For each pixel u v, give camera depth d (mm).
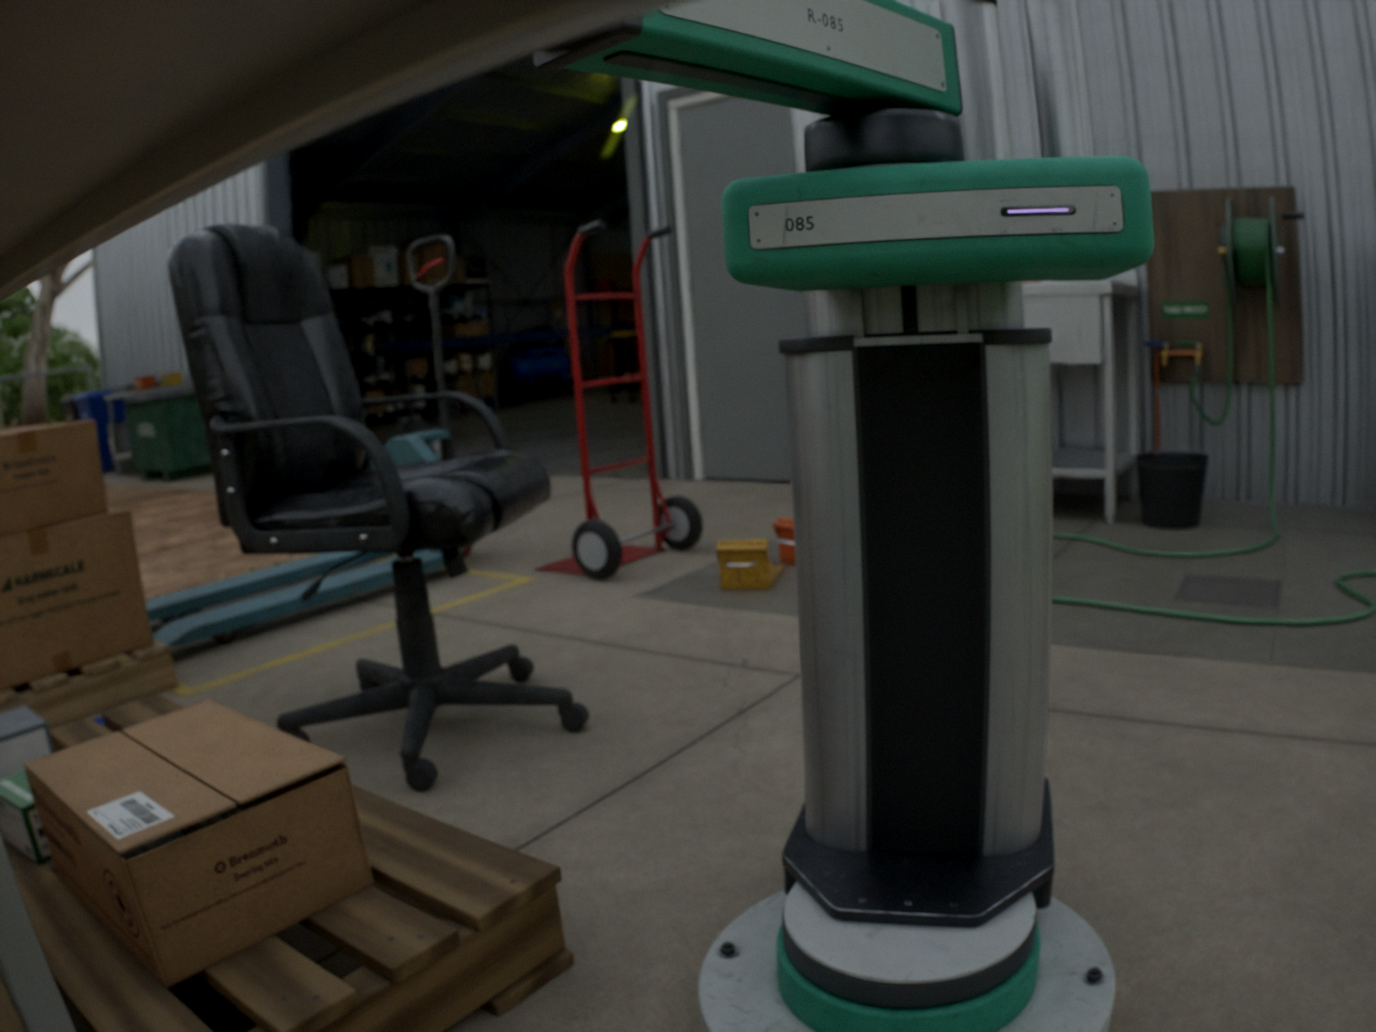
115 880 855
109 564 2152
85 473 2111
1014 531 979
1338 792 1324
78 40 148
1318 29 3030
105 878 881
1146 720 1721
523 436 8664
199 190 246
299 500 1696
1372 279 3165
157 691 2231
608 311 16953
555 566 3385
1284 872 1145
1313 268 3302
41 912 966
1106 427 3368
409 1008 941
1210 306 3538
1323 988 893
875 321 989
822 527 1040
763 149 4626
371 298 13132
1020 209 696
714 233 4889
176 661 2501
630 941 1196
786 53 644
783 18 637
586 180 14926
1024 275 807
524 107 11453
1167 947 1042
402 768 1775
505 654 2191
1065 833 1360
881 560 1024
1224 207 3414
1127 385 3866
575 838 1486
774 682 2131
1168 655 2047
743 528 3852
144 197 254
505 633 2638
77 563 2078
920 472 993
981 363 952
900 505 1007
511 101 11129
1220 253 3256
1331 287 3274
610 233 17263
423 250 12814
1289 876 1132
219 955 905
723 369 5022
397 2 167
